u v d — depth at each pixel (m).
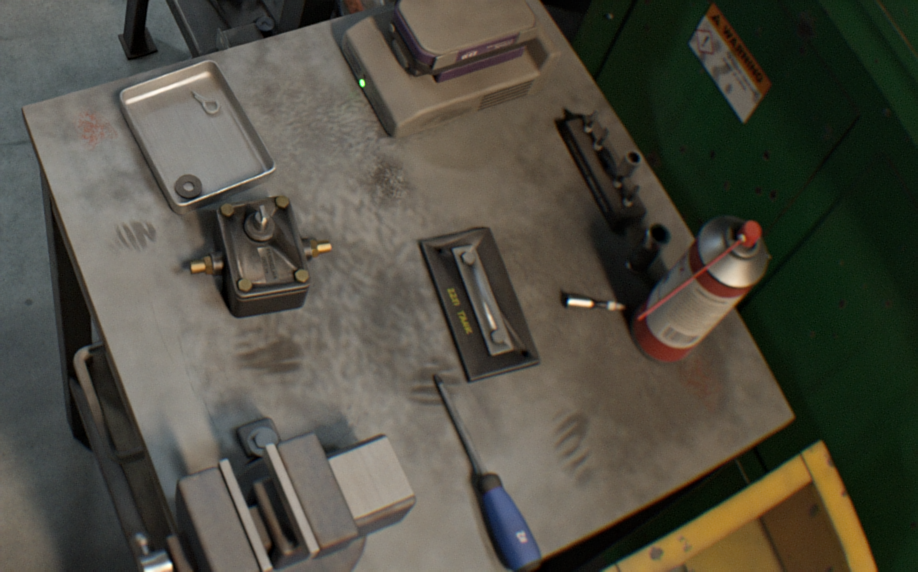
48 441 1.834
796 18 0.965
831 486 0.840
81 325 1.495
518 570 0.840
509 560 0.848
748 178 1.082
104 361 1.609
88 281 1.027
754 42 1.030
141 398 0.960
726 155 1.111
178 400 0.959
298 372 0.974
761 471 1.131
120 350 0.987
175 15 1.941
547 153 1.108
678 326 0.915
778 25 0.990
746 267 0.840
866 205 0.912
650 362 0.971
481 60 1.099
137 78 1.162
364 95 1.151
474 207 1.072
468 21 1.080
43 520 1.753
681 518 1.309
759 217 1.075
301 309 1.010
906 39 0.789
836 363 0.982
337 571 0.853
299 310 1.010
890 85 0.822
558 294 1.015
